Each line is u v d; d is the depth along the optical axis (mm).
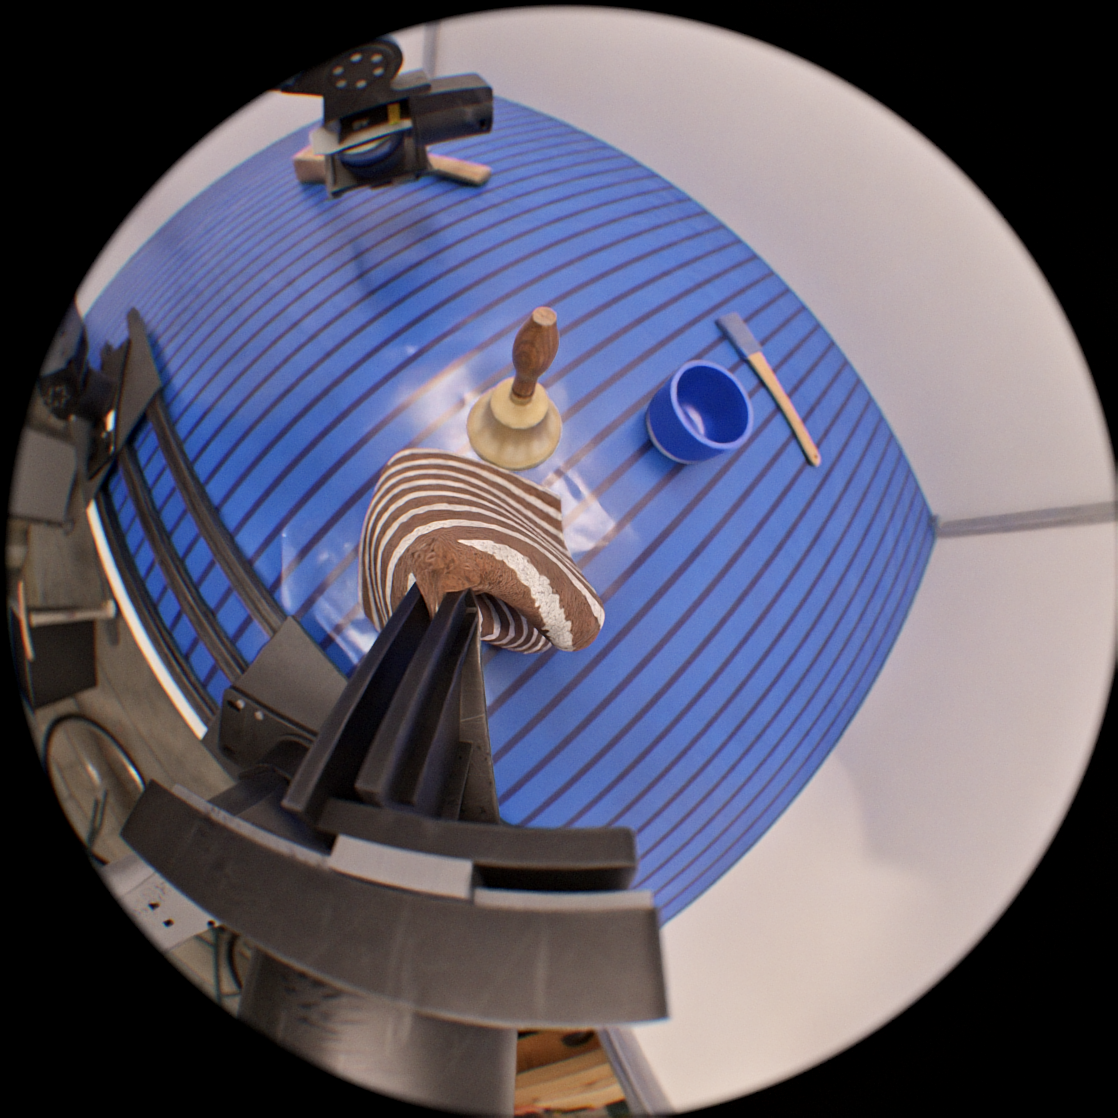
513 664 323
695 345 371
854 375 435
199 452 260
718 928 294
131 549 234
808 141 183
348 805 51
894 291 282
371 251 299
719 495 368
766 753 376
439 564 107
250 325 270
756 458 380
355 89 68
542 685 327
